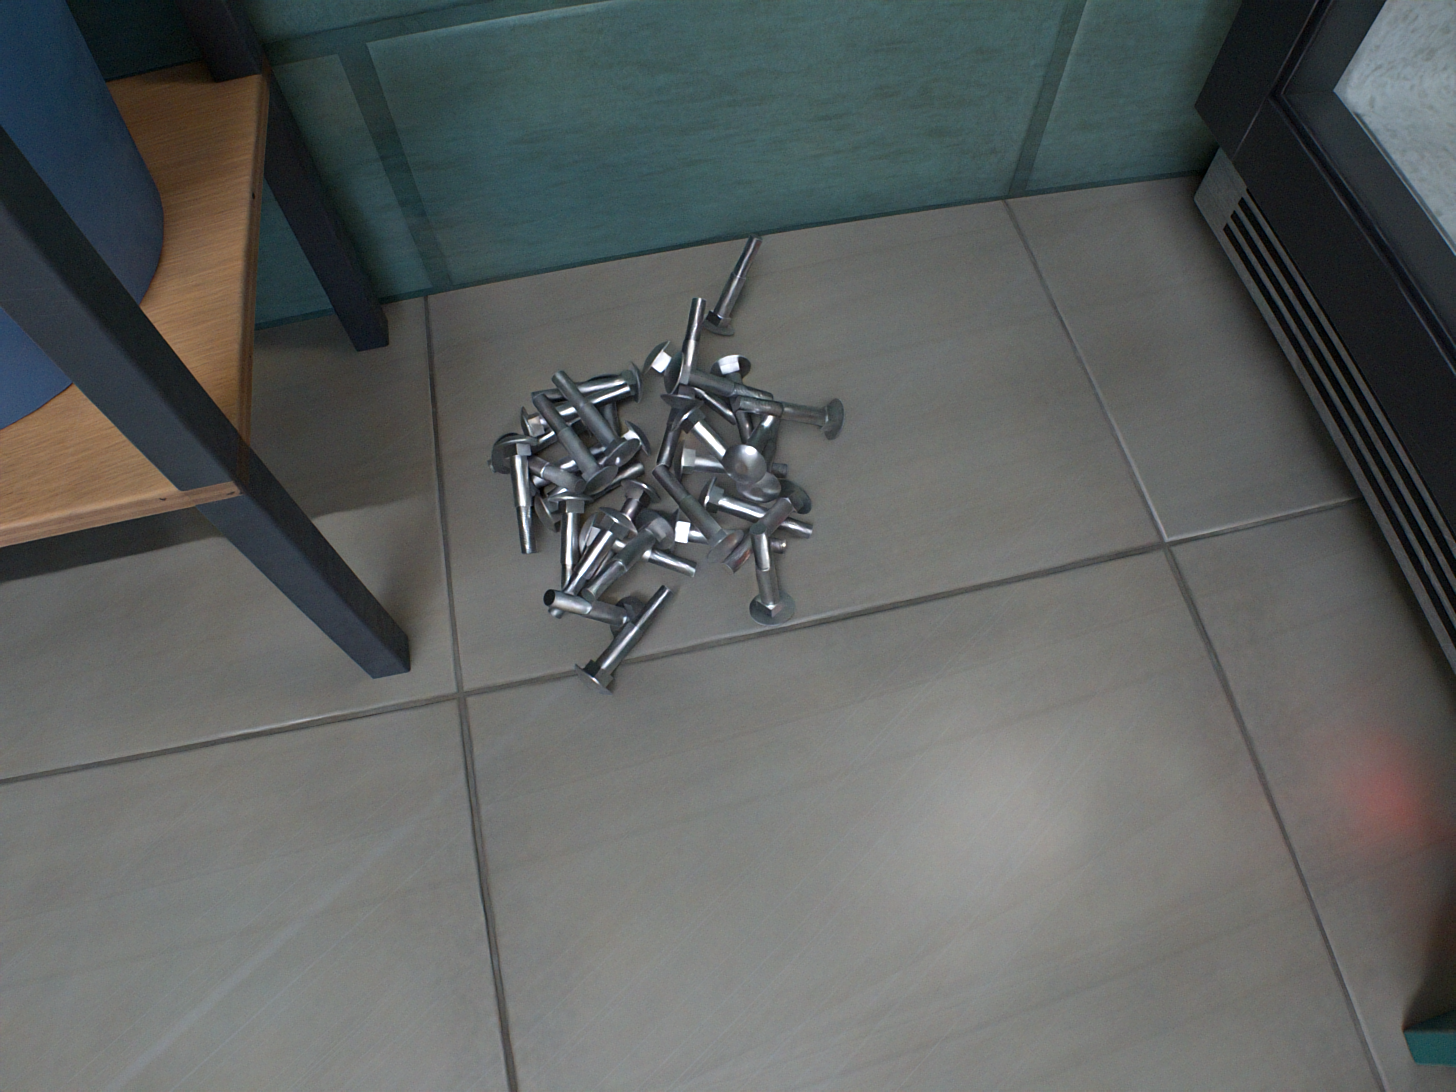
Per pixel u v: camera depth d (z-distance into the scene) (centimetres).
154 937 44.9
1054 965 44.8
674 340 61.4
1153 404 59.5
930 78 56.0
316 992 44.0
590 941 45.4
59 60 28.9
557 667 51.7
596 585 48.9
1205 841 47.5
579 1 46.9
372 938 45.2
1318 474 57.3
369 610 45.9
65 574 53.9
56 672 51.1
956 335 61.8
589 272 64.0
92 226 31.9
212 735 49.7
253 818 47.7
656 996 44.3
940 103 57.9
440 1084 42.3
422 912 45.9
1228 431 58.6
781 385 59.9
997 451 57.9
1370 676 51.3
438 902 46.1
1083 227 66.2
